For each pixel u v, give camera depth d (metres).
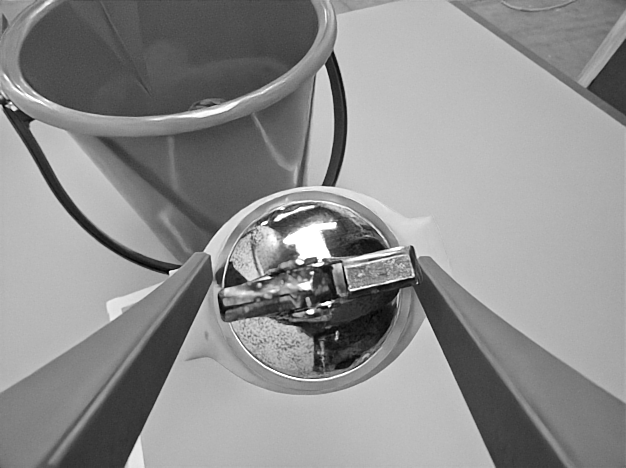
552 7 2.253
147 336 0.063
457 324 0.070
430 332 0.404
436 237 0.116
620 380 0.374
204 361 0.389
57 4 0.309
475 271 0.448
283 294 0.073
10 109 0.244
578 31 2.108
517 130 0.595
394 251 0.076
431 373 0.380
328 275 0.075
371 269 0.074
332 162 0.435
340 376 0.094
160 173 0.268
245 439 0.347
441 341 0.078
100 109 0.372
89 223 0.283
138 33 0.382
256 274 0.093
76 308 0.425
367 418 0.356
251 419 0.357
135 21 0.373
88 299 0.432
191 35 0.407
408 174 0.542
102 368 0.054
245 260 0.096
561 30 2.117
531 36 2.082
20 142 0.592
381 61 0.716
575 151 0.566
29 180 0.543
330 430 0.351
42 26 0.298
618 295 0.427
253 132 0.261
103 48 0.361
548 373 0.054
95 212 0.507
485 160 0.557
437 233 0.117
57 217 0.503
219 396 0.369
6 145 0.588
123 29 0.376
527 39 2.064
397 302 0.097
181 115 0.213
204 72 0.444
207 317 0.108
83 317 0.419
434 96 0.650
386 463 0.335
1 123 0.620
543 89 0.658
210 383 0.376
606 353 0.389
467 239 0.475
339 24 0.802
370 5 2.321
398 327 0.098
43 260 0.463
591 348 0.393
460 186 0.527
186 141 0.242
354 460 0.336
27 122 0.248
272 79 0.432
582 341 0.397
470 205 0.507
